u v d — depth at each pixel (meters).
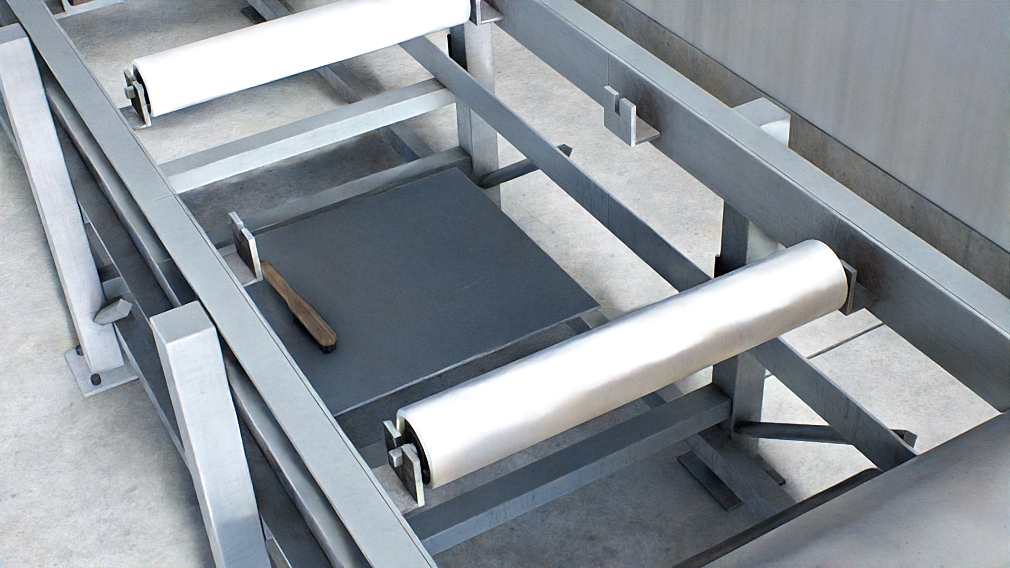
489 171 2.729
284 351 1.462
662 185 2.930
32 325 2.647
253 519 1.696
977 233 2.521
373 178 2.641
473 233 2.457
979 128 2.432
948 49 2.433
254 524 1.702
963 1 2.361
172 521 2.216
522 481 1.976
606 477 2.248
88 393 2.468
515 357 2.501
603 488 2.228
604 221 2.159
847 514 1.027
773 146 1.741
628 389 1.429
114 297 2.508
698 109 1.823
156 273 2.081
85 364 2.532
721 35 3.044
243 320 1.508
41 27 2.118
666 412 2.077
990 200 2.470
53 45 2.066
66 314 2.669
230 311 1.522
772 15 2.854
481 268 2.372
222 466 1.623
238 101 3.312
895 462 1.679
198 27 3.643
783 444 2.289
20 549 2.184
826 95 2.786
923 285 1.515
